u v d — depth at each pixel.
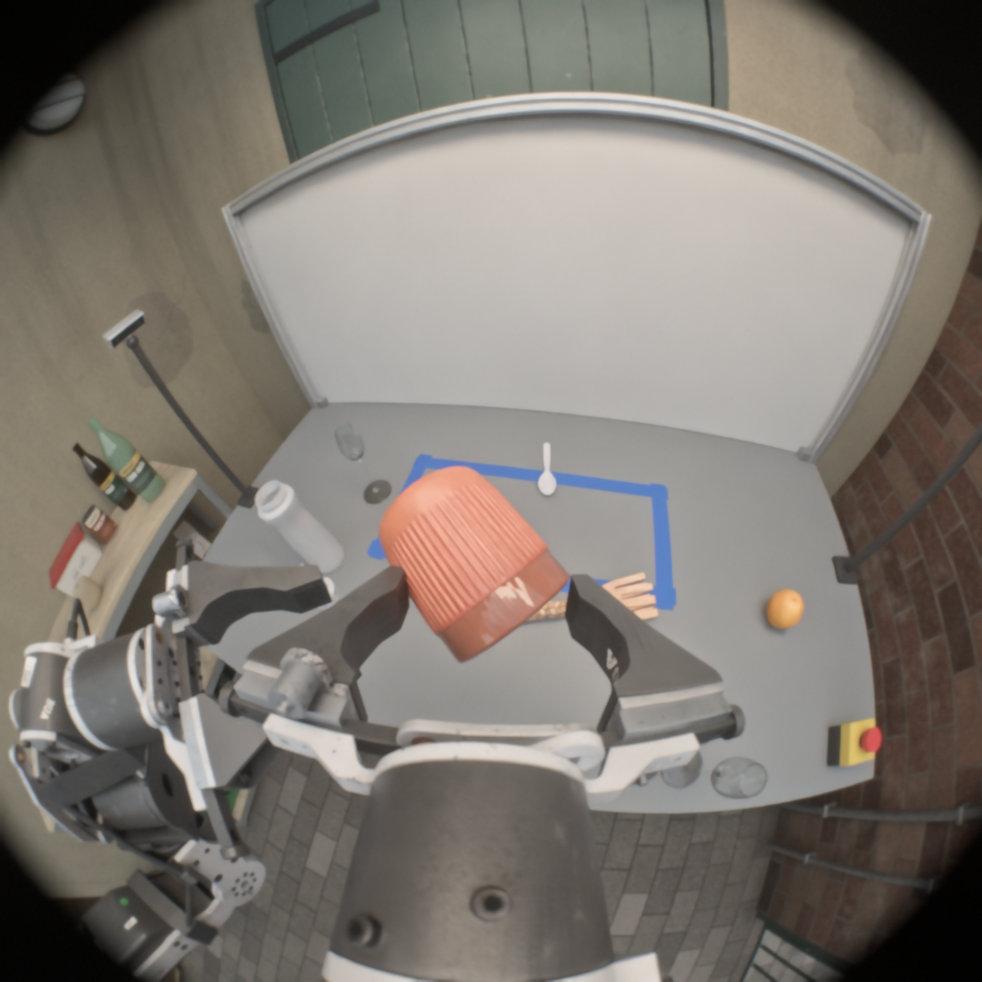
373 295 0.616
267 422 1.334
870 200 0.145
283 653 0.092
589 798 0.061
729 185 0.275
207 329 0.901
